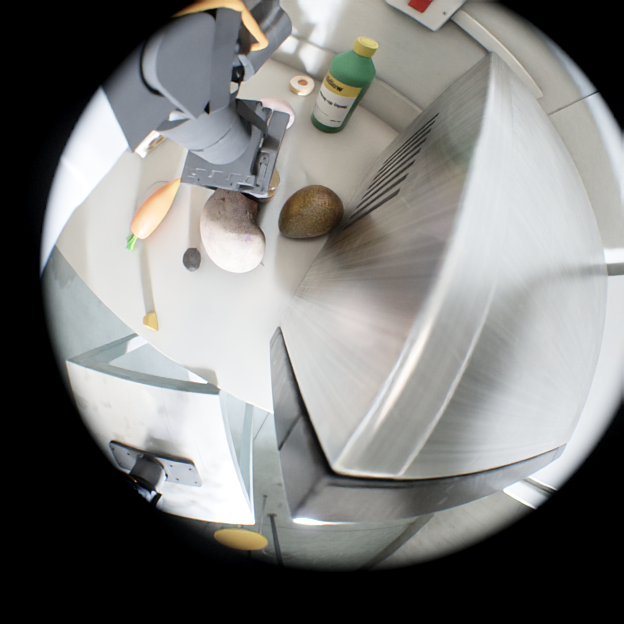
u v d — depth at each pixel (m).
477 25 0.139
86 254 0.201
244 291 0.304
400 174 0.167
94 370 0.181
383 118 0.402
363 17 0.207
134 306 0.237
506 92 0.104
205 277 0.285
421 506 0.057
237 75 0.107
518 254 0.077
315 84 0.364
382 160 0.308
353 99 0.277
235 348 0.292
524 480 0.233
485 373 0.066
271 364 0.197
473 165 0.075
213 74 0.062
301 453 0.064
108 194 0.221
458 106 0.129
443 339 0.059
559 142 0.149
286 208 0.285
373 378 0.061
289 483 0.056
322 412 0.072
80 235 0.194
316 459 0.056
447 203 0.078
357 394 0.062
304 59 0.319
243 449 0.484
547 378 0.091
